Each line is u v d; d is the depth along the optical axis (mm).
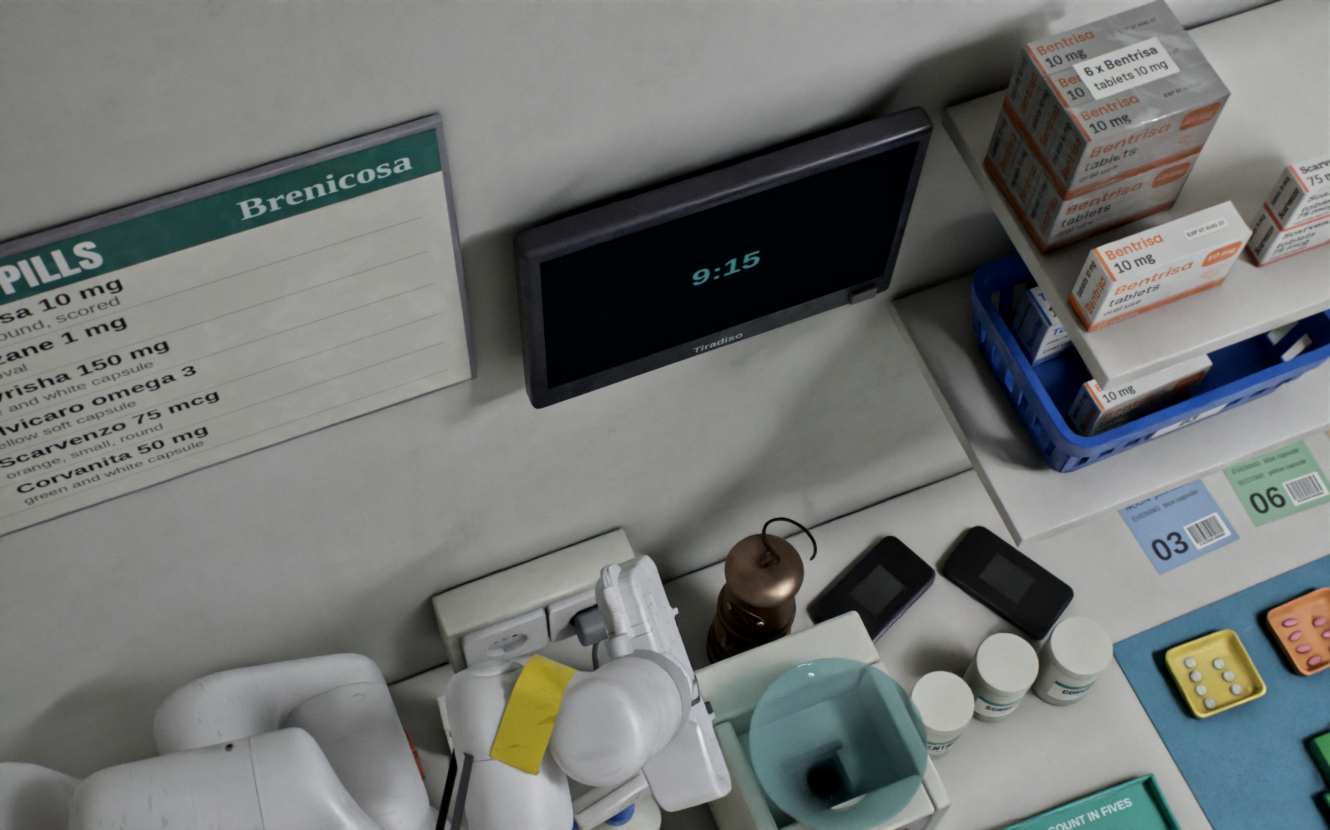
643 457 1528
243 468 1265
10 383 1049
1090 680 1695
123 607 1378
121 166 935
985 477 1371
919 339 1425
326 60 928
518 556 1606
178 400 1139
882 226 1236
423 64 962
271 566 1420
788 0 1044
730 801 1560
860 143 1138
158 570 1348
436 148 1018
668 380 1418
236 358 1123
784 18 1058
